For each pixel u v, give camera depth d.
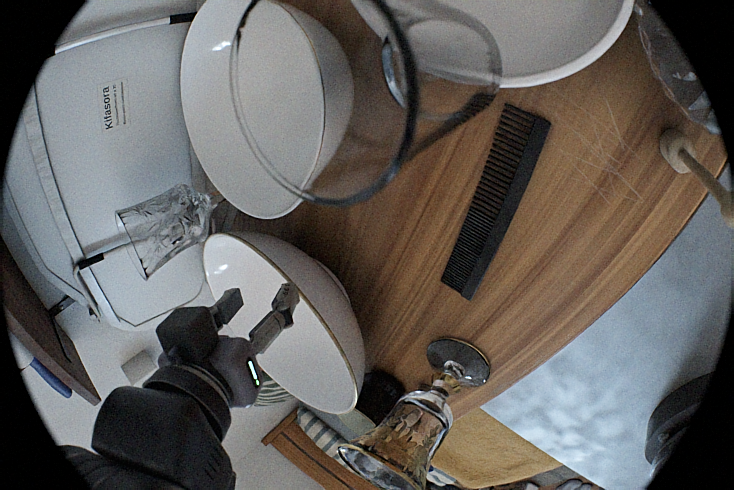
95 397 0.280
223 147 0.281
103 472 0.057
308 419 1.844
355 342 0.291
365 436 0.233
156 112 0.245
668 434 0.228
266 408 1.549
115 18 0.152
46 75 0.133
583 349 0.332
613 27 0.084
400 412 0.251
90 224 0.256
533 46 0.147
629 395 0.305
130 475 0.062
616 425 0.334
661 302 0.244
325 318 0.265
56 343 0.237
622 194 0.160
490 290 0.258
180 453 0.083
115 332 0.413
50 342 0.216
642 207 0.153
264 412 1.569
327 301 0.278
